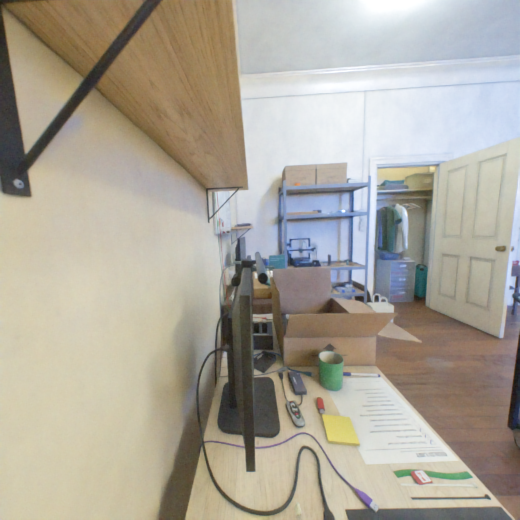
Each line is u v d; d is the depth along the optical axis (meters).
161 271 0.524
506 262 2.237
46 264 0.233
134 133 0.422
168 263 0.569
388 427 0.572
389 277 3.519
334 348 0.819
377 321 0.719
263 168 3.039
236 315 0.398
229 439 0.559
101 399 0.308
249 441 0.378
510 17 2.128
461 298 2.722
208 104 0.368
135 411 0.392
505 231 2.235
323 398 0.679
